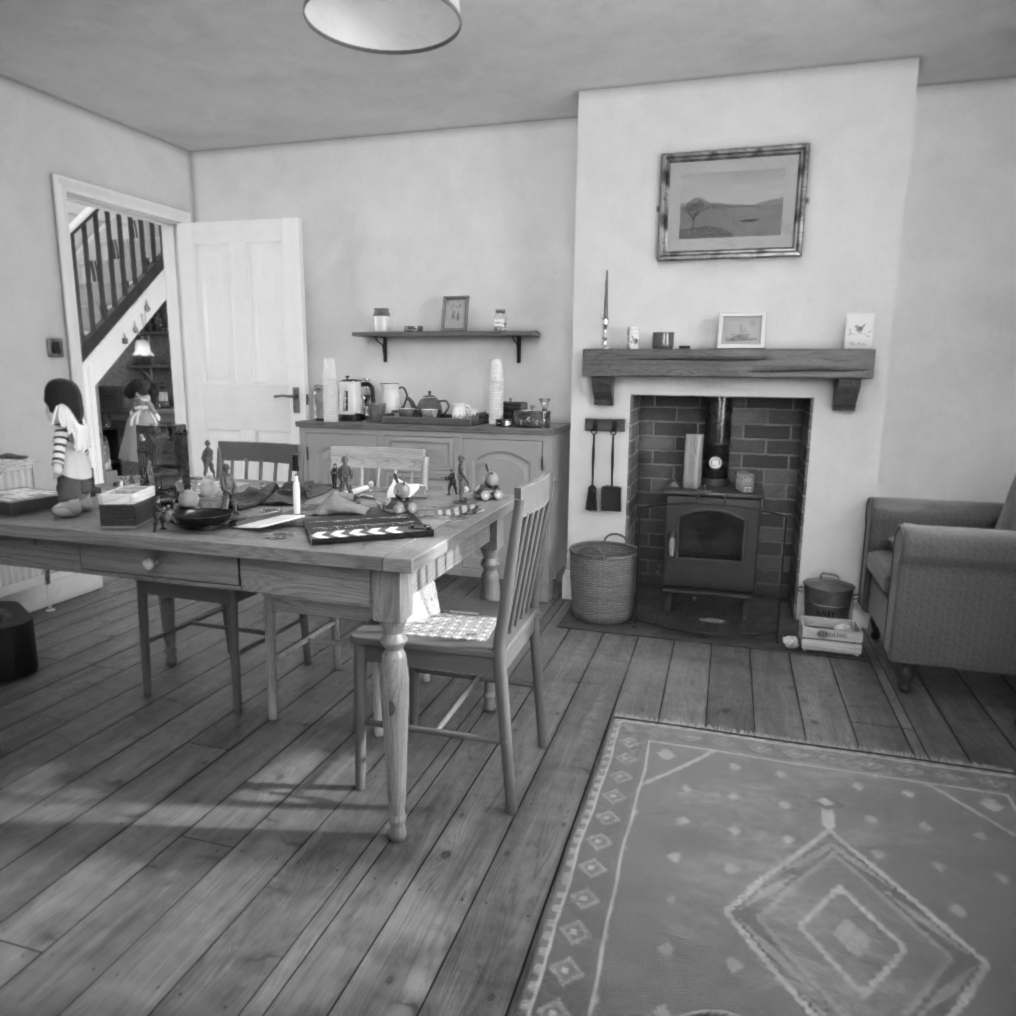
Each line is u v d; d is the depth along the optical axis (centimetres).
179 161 434.4
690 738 237.4
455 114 372.7
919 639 265.5
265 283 426.3
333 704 260.9
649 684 279.5
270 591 183.9
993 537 252.6
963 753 230.8
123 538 186.5
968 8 260.0
